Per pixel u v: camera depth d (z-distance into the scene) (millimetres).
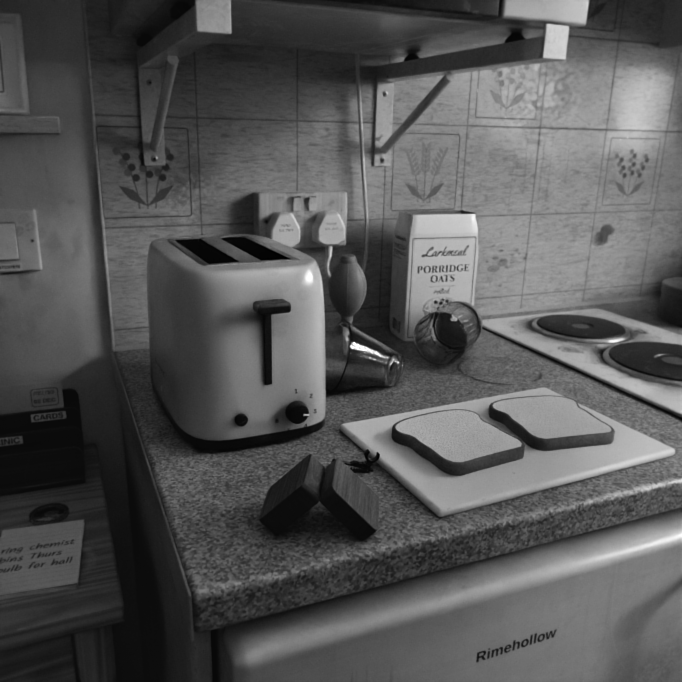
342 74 1018
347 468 582
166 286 698
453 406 802
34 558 733
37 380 983
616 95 1226
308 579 516
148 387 865
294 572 511
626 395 873
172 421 737
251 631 524
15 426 910
